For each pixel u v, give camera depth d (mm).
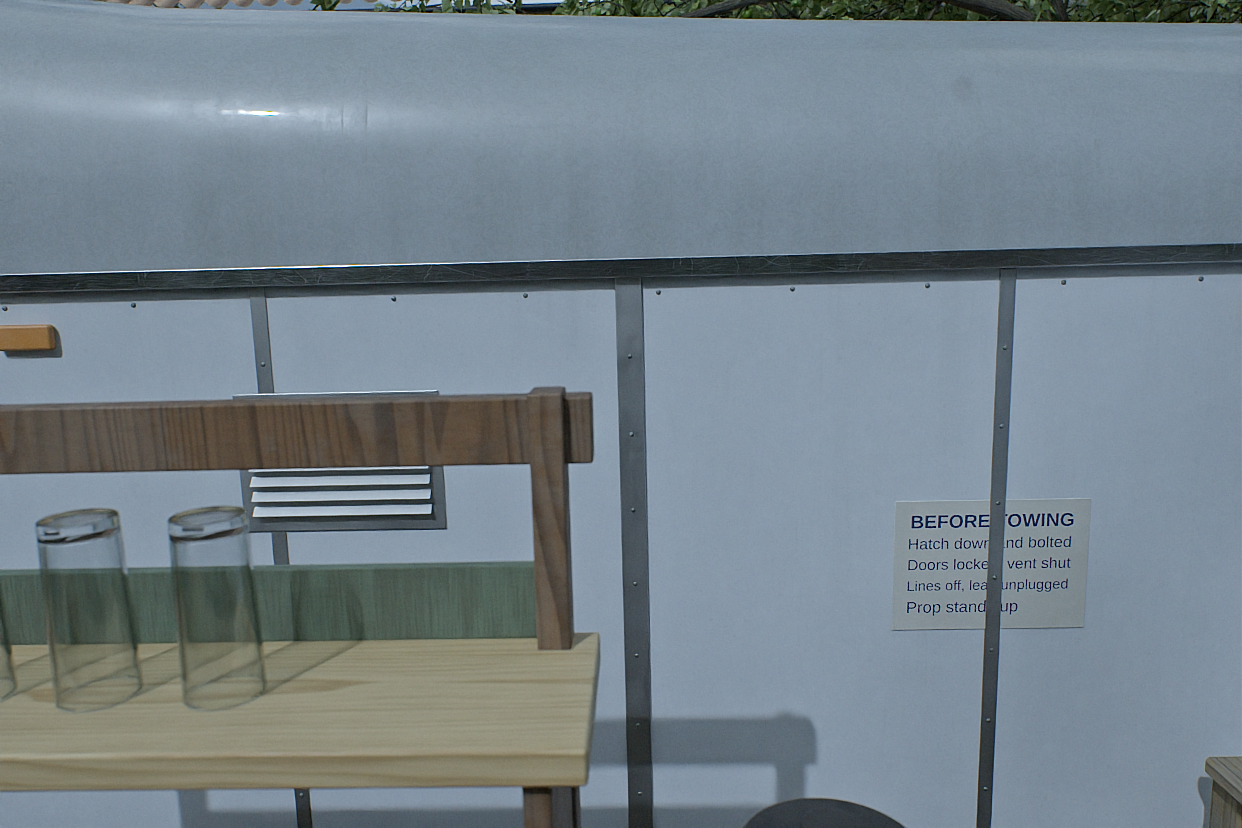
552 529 805
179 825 1564
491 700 732
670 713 1508
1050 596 1458
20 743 683
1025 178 1346
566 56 1410
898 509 1440
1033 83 1377
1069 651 1474
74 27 1449
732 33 1466
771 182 1355
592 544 1464
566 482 811
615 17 1562
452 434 806
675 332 1405
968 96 1367
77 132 1376
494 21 1502
